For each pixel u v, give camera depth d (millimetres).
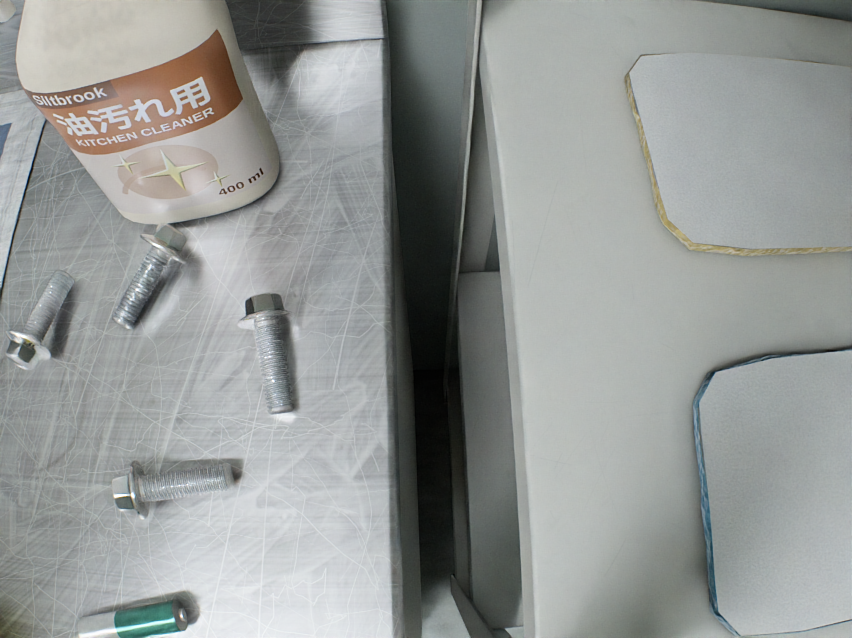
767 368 239
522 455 245
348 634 242
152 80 215
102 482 265
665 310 257
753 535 215
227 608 245
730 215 264
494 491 598
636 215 273
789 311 255
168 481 250
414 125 466
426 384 1149
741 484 223
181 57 211
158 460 269
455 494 962
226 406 277
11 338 268
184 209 297
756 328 253
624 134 288
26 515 259
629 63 305
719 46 310
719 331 253
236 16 324
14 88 352
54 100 212
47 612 242
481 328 657
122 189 275
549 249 268
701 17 318
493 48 309
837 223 262
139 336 290
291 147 325
